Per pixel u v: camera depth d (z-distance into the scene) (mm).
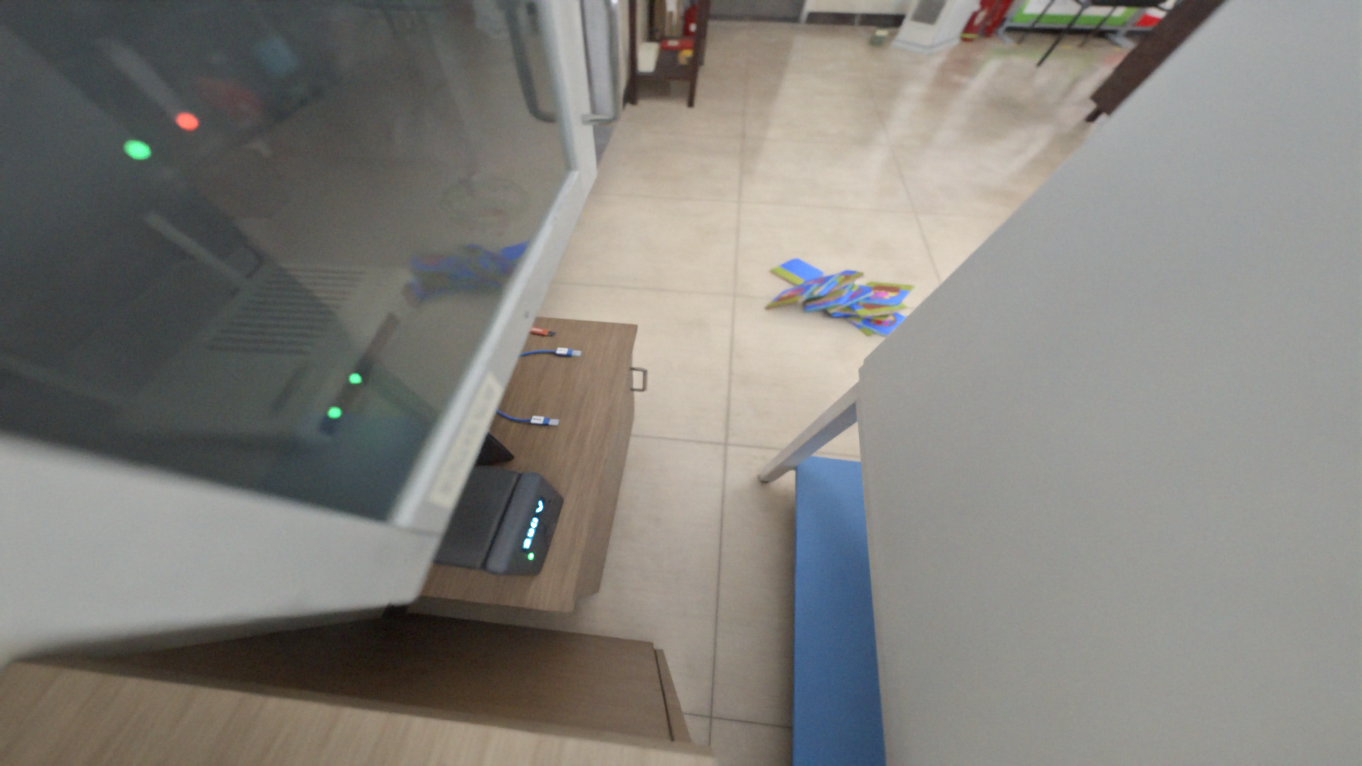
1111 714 230
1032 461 312
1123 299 270
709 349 1561
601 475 674
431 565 595
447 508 269
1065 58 3269
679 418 1389
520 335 348
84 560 98
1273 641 178
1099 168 307
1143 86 287
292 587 158
